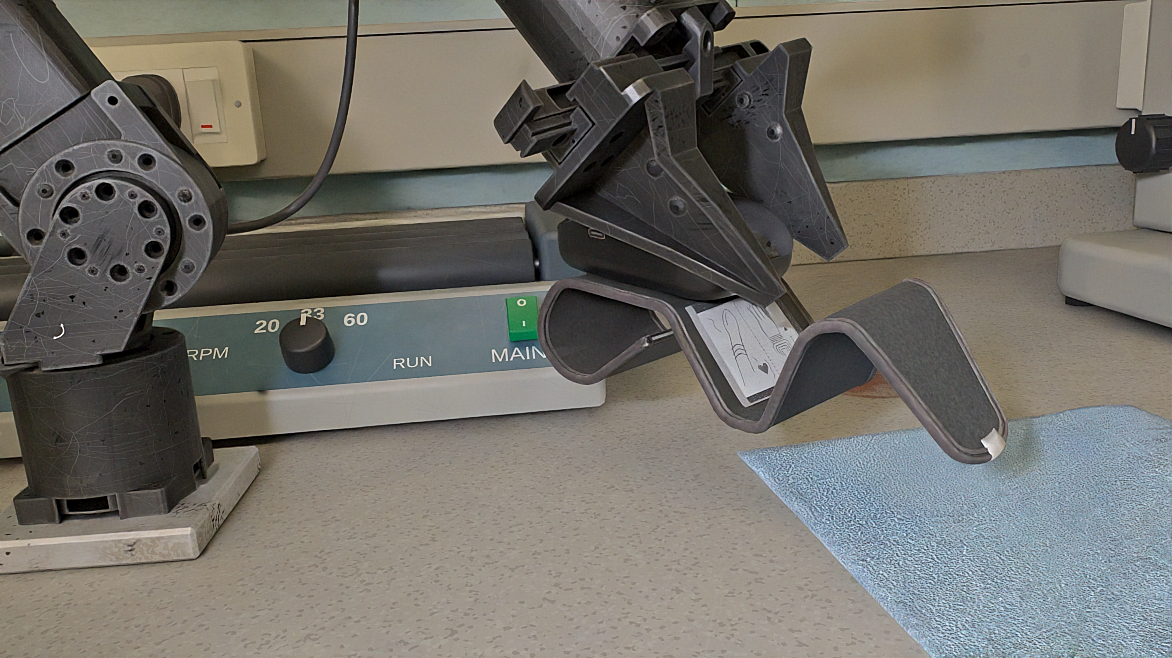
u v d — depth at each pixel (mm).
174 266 316
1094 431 389
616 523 333
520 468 388
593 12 314
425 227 604
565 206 310
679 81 283
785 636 258
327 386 430
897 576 284
